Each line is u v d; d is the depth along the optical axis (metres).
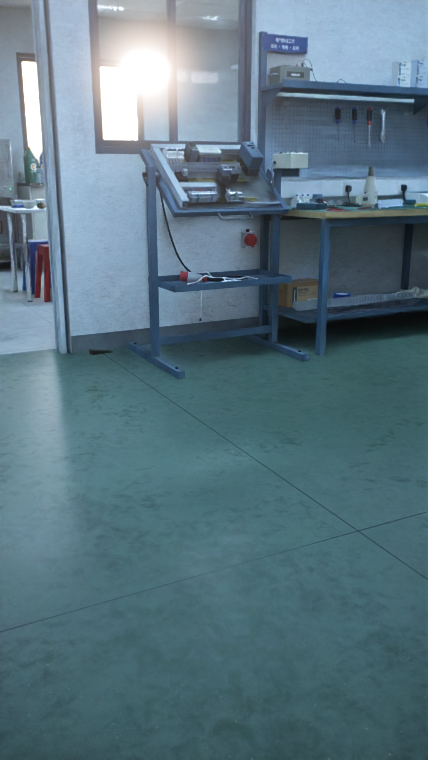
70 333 3.998
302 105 4.282
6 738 1.278
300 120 4.300
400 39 4.508
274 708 1.345
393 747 1.256
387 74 4.529
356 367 3.706
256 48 4.079
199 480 2.340
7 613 1.637
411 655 1.492
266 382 3.443
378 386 3.373
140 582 1.757
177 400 3.171
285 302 4.376
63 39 3.594
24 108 7.435
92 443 2.666
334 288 4.762
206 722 1.312
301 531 2.005
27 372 3.629
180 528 2.024
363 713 1.333
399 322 4.827
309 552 1.894
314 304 4.348
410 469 2.425
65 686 1.405
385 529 2.016
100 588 1.733
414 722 1.312
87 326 4.029
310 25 4.199
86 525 2.043
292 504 2.169
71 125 3.715
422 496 2.222
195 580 1.765
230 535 1.984
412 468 2.433
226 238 4.295
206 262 4.273
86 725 1.306
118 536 1.980
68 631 1.572
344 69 4.377
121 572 1.802
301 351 3.882
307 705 1.353
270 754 1.240
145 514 2.108
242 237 4.311
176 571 1.805
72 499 2.207
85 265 3.935
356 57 4.395
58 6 3.546
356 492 2.250
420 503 2.175
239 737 1.277
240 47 4.084
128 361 3.838
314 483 2.316
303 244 4.560
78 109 3.711
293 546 1.925
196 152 3.663
